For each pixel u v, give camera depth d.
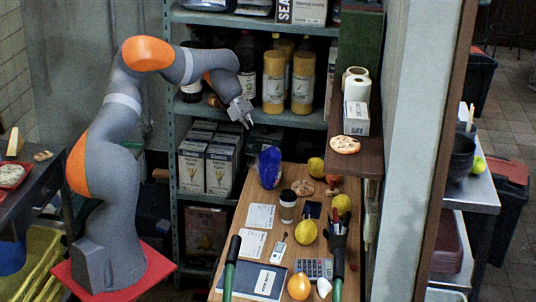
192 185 2.796
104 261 1.999
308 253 2.021
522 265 3.327
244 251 2.013
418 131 1.461
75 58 3.114
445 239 2.478
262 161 2.280
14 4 2.978
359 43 2.053
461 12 1.328
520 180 3.084
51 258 2.602
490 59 4.672
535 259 3.381
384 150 1.678
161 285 3.071
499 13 6.302
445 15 1.336
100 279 2.007
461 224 2.737
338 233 2.021
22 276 2.510
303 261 1.959
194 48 2.546
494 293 3.124
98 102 3.203
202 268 3.004
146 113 3.142
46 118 3.294
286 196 2.108
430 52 1.376
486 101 5.191
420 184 1.521
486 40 6.426
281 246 2.016
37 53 3.135
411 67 1.397
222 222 2.871
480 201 2.220
